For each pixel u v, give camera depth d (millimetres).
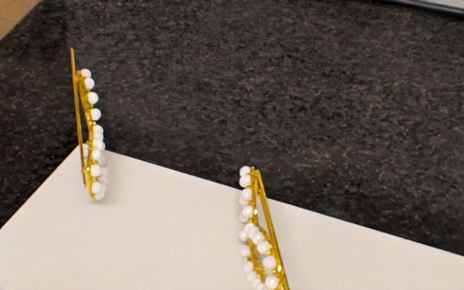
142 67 474
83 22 499
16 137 438
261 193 389
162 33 493
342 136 439
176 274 382
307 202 410
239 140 437
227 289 376
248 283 379
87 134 439
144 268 384
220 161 427
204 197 411
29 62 476
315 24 499
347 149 433
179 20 501
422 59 478
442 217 404
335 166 425
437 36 491
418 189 415
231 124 444
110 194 412
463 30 495
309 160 428
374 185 417
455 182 418
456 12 502
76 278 380
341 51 483
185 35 492
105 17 502
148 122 445
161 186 416
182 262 386
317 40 489
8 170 423
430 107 453
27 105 453
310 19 502
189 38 490
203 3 511
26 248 391
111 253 389
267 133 440
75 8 508
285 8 508
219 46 485
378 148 433
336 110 451
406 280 380
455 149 433
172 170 423
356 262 386
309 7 509
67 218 403
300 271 383
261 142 436
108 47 485
